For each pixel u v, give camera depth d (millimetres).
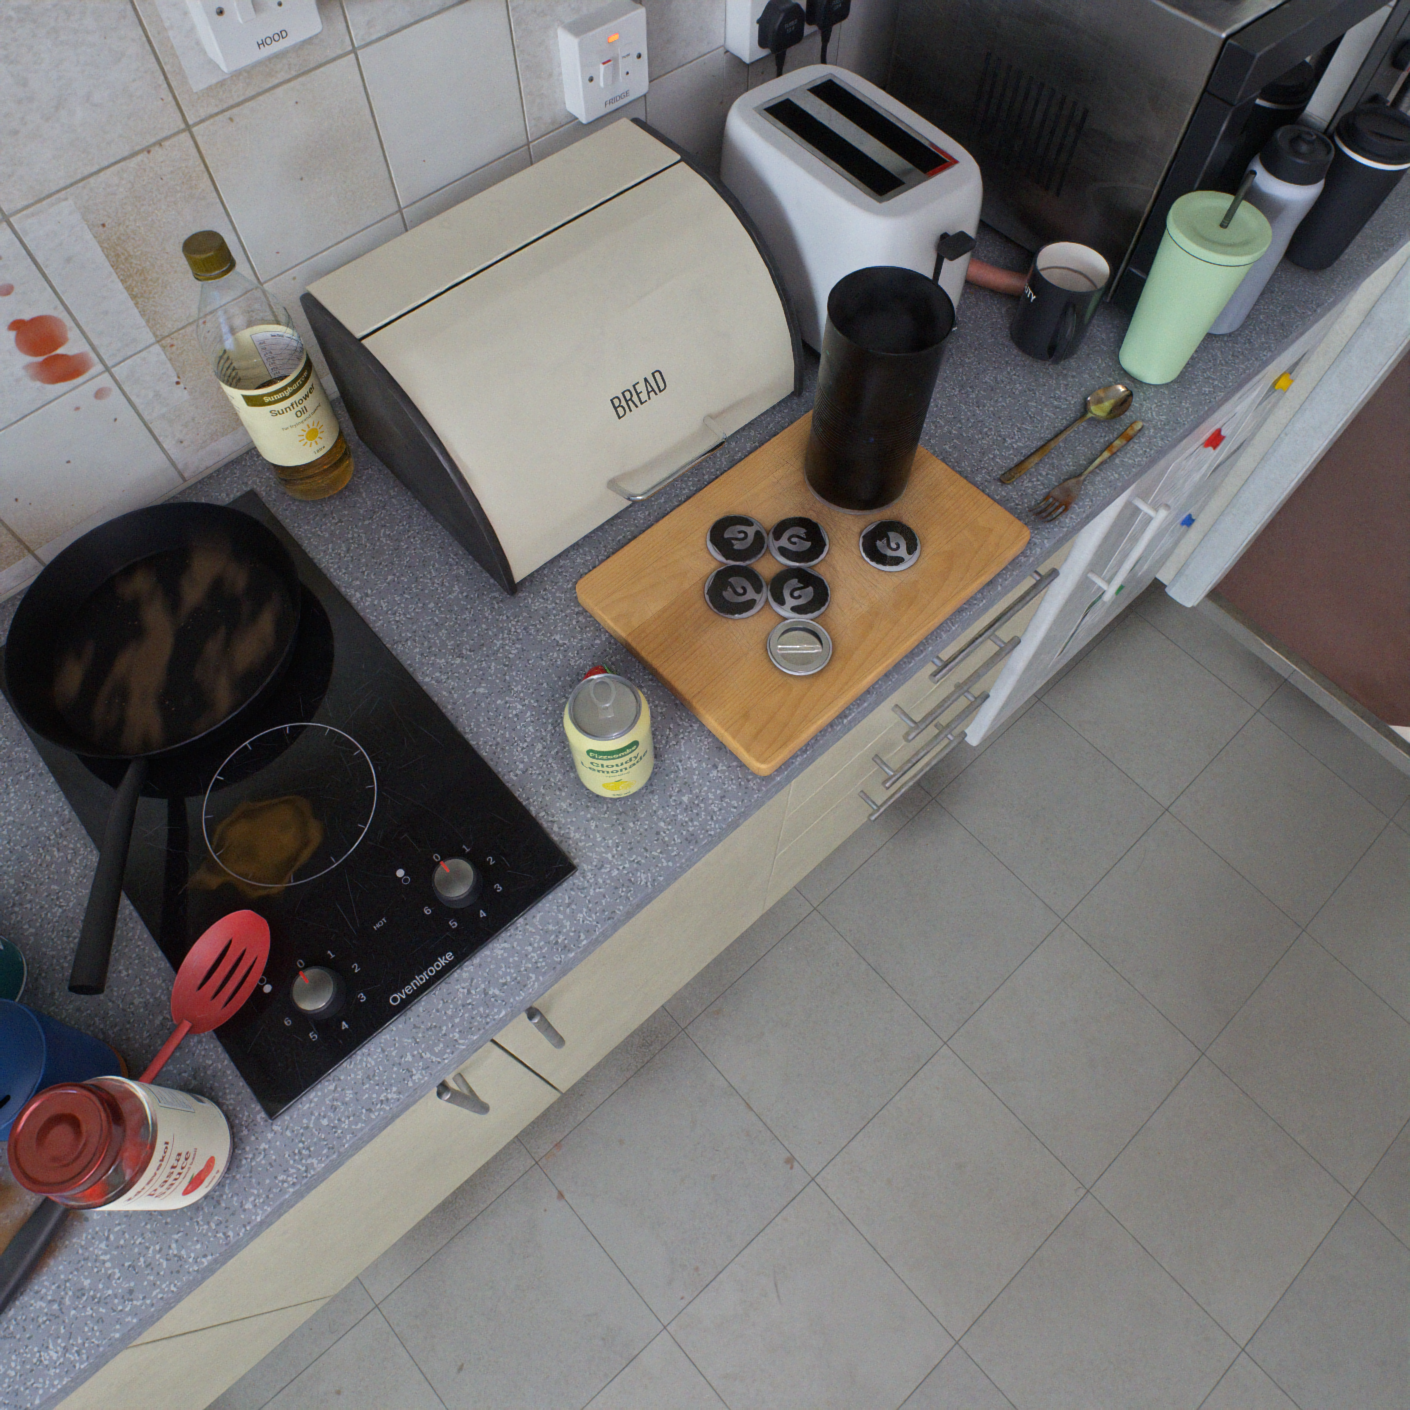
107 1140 552
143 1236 670
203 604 894
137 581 905
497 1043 999
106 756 781
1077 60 921
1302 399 1532
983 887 1721
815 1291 1440
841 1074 1581
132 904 773
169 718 842
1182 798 1798
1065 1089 1570
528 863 791
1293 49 840
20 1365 632
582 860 797
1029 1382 1386
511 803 814
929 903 1708
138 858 790
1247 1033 1609
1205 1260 1456
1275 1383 1380
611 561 902
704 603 882
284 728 843
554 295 848
